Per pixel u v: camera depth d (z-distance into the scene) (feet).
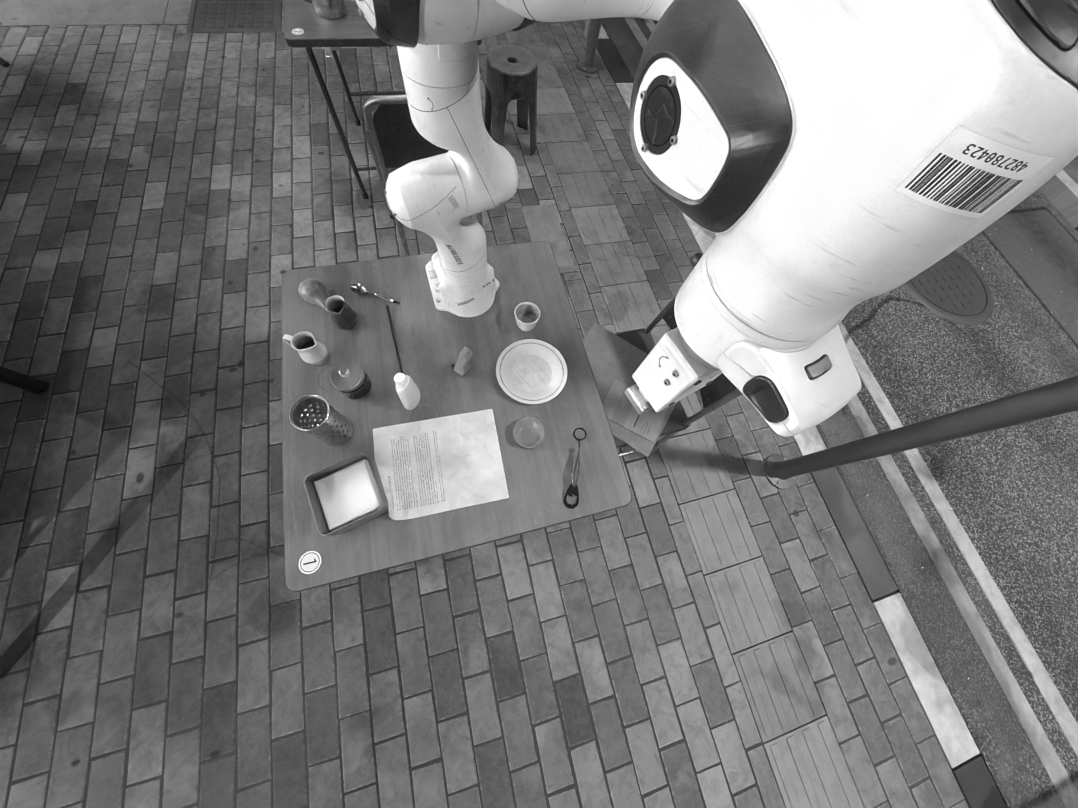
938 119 0.360
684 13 0.515
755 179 0.525
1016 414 2.928
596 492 2.758
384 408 2.804
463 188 2.119
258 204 6.383
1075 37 0.305
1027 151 0.350
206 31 7.966
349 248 6.259
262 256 6.003
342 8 4.550
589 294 6.494
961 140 0.359
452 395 2.906
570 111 8.352
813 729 4.455
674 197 0.625
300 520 2.454
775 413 0.730
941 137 0.366
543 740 4.115
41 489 4.427
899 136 0.386
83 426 4.742
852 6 0.400
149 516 4.465
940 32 0.338
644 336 4.426
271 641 4.151
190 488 4.629
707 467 5.557
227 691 3.941
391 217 6.556
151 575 4.247
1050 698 4.886
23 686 3.747
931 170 0.385
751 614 4.867
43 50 7.197
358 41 4.507
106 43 7.477
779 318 0.631
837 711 4.553
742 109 0.484
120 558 4.265
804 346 0.704
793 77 0.456
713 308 0.707
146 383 5.038
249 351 5.382
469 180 2.105
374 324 3.054
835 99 0.425
